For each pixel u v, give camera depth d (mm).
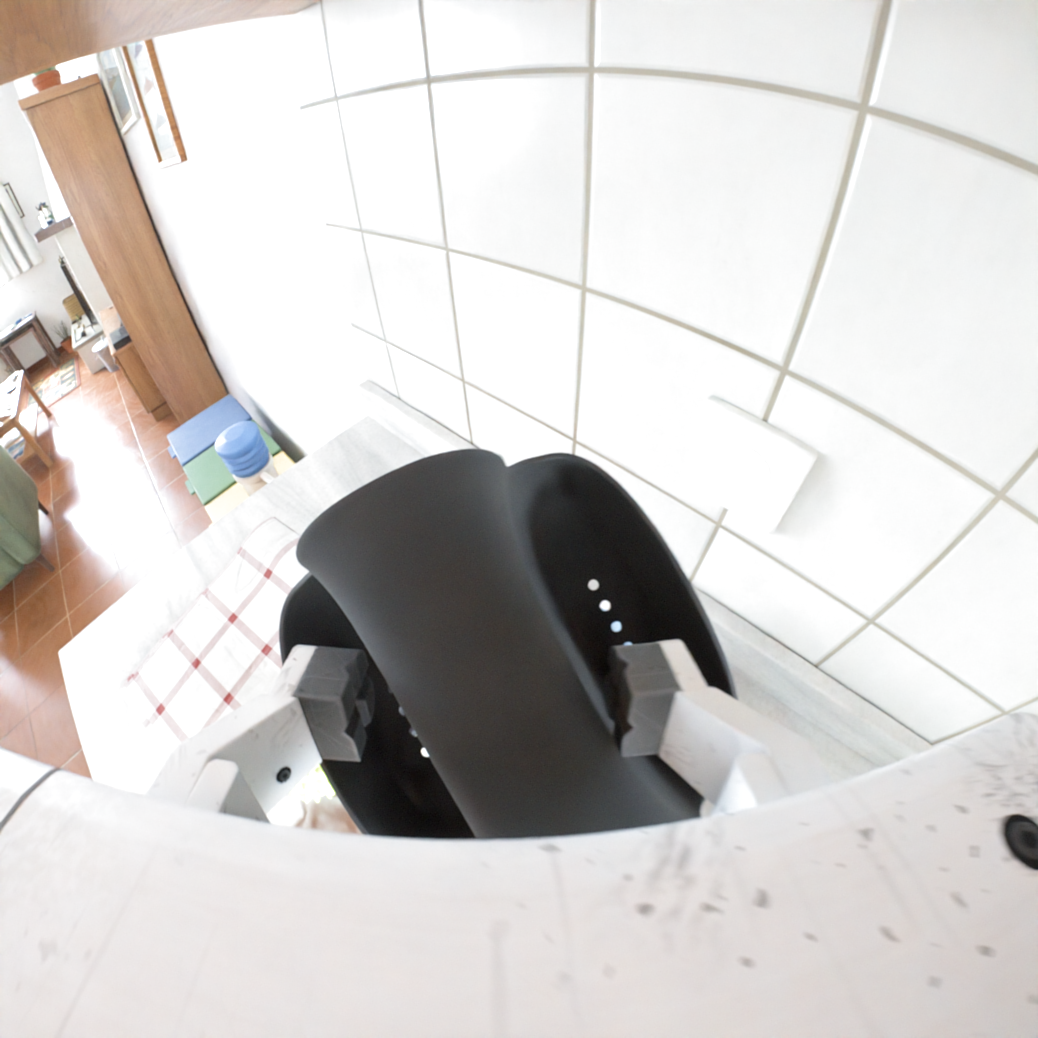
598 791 71
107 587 1501
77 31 135
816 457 250
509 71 222
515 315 373
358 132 344
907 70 103
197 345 1706
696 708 70
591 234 274
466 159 295
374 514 80
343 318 602
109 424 2289
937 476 198
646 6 150
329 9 256
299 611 129
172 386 1701
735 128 171
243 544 522
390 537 79
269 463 767
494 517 88
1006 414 152
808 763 54
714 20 138
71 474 1995
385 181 367
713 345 265
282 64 337
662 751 79
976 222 121
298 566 495
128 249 1256
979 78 86
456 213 339
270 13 250
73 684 395
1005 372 144
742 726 64
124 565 1577
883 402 203
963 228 126
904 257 154
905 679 284
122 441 2154
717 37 143
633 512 132
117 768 339
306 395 965
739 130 171
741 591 378
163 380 1652
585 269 296
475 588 78
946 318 154
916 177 129
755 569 351
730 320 246
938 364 169
